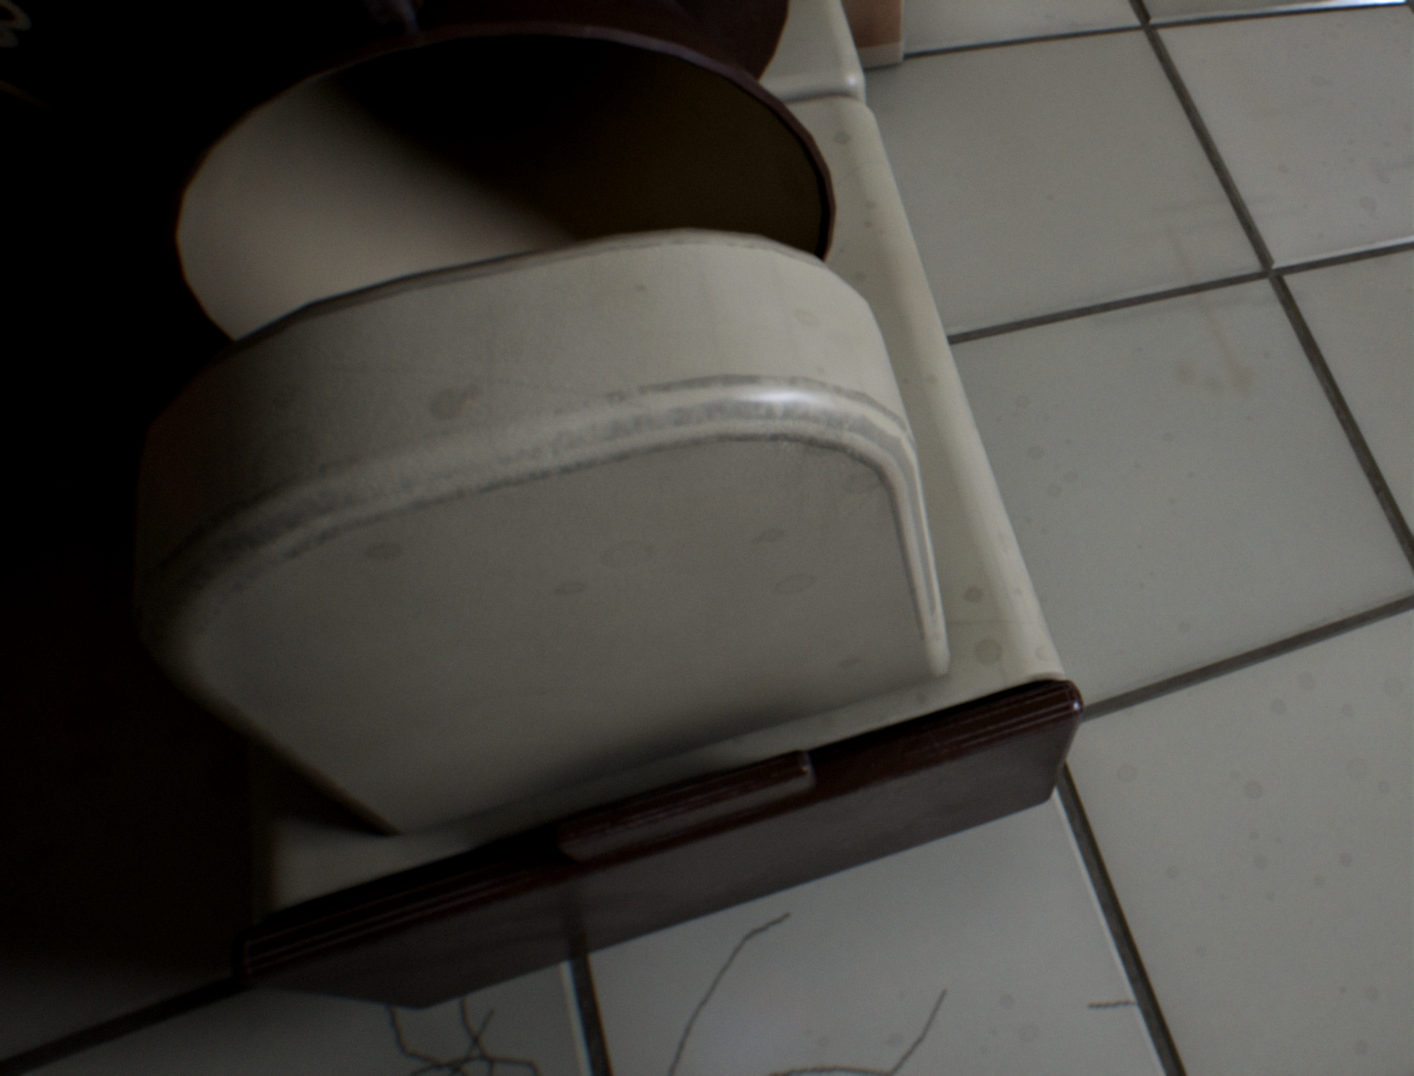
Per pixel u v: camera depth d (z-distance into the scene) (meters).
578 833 0.206
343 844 0.207
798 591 0.189
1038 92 0.520
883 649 0.226
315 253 0.196
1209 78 0.552
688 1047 0.304
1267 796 0.386
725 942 0.321
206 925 0.287
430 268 0.220
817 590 0.192
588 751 0.210
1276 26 0.584
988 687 0.260
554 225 0.239
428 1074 0.284
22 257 0.269
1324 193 0.533
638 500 0.147
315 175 0.195
